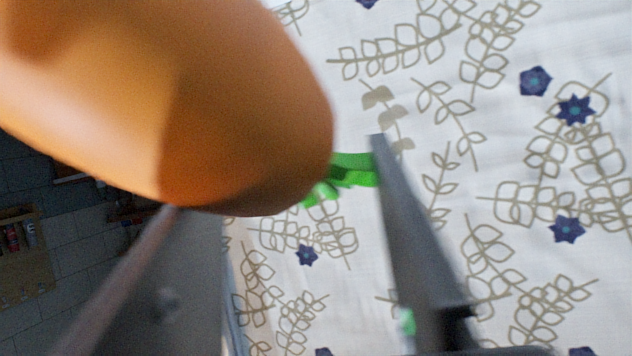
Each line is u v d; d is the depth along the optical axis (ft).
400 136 1.537
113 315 0.201
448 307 0.166
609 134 1.296
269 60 0.241
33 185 10.941
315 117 0.282
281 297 1.825
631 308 1.337
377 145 0.356
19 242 10.353
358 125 1.590
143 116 0.206
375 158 0.340
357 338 1.714
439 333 0.169
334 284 1.720
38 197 11.005
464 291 0.172
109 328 0.196
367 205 1.620
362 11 1.527
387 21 1.498
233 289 1.916
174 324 0.265
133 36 0.187
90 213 12.247
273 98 0.247
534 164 1.385
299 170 0.288
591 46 1.282
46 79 0.184
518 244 1.437
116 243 12.854
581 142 1.326
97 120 0.202
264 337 1.887
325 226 1.699
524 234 1.425
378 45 1.522
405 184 0.275
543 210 1.393
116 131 0.209
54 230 11.238
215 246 0.366
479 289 1.506
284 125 0.258
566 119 1.333
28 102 0.191
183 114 0.215
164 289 0.252
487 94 1.409
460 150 1.465
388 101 1.536
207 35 0.209
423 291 0.189
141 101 0.202
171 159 0.230
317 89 0.290
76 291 11.505
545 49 1.328
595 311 1.377
